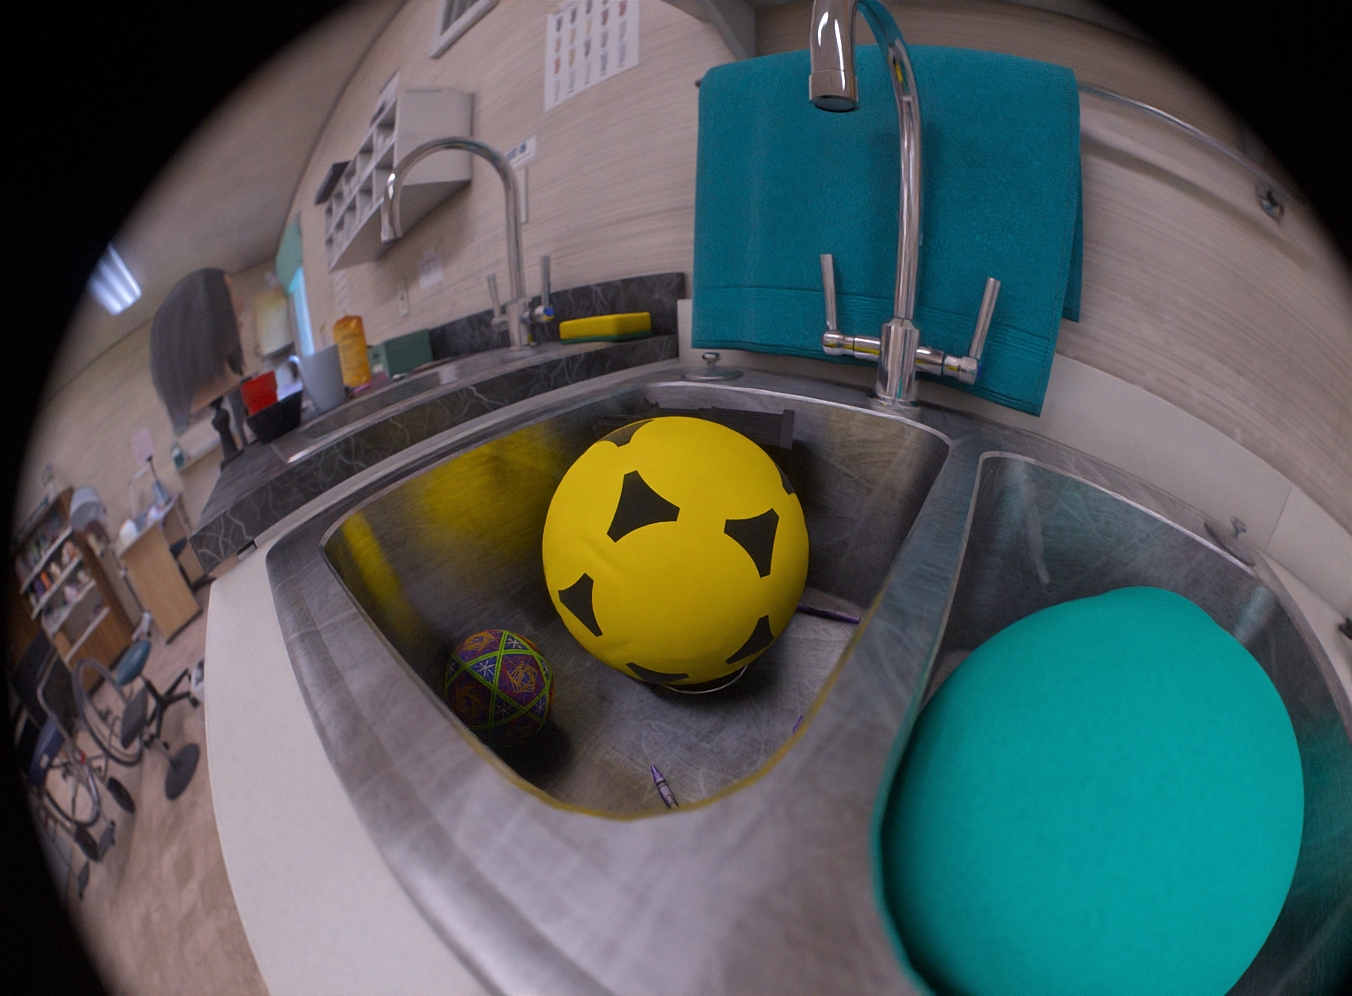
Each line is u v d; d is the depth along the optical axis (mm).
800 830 82
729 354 495
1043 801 76
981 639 376
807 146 249
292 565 168
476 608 335
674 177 379
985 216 221
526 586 376
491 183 479
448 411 310
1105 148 125
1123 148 110
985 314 261
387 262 754
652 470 243
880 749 96
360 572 229
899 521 365
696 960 62
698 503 241
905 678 112
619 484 243
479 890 68
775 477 279
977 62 107
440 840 75
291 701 102
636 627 257
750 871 76
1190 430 235
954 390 380
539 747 315
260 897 52
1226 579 199
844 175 252
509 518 338
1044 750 82
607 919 67
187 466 1539
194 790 712
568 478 271
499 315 525
